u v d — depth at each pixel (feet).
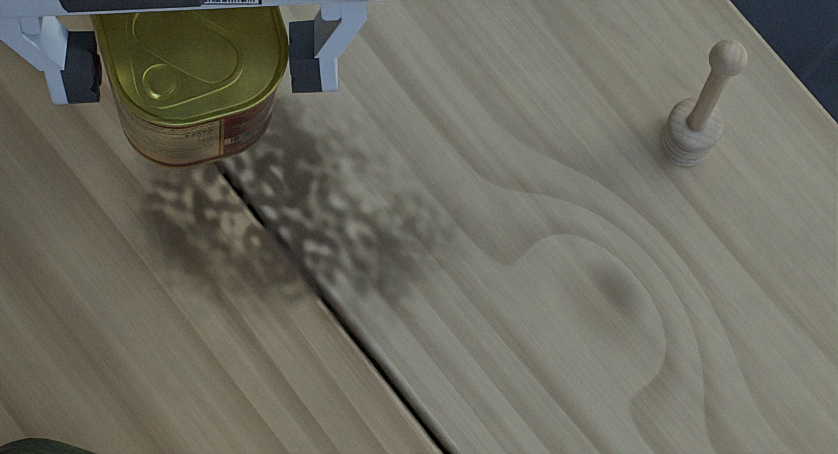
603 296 2.296
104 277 2.300
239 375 2.275
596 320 2.289
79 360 2.278
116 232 2.312
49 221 2.315
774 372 2.276
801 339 2.285
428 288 2.298
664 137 2.310
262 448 2.256
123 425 2.262
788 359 2.280
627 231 2.313
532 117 2.344
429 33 2.367
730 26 2.369
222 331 2.286
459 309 2.292
